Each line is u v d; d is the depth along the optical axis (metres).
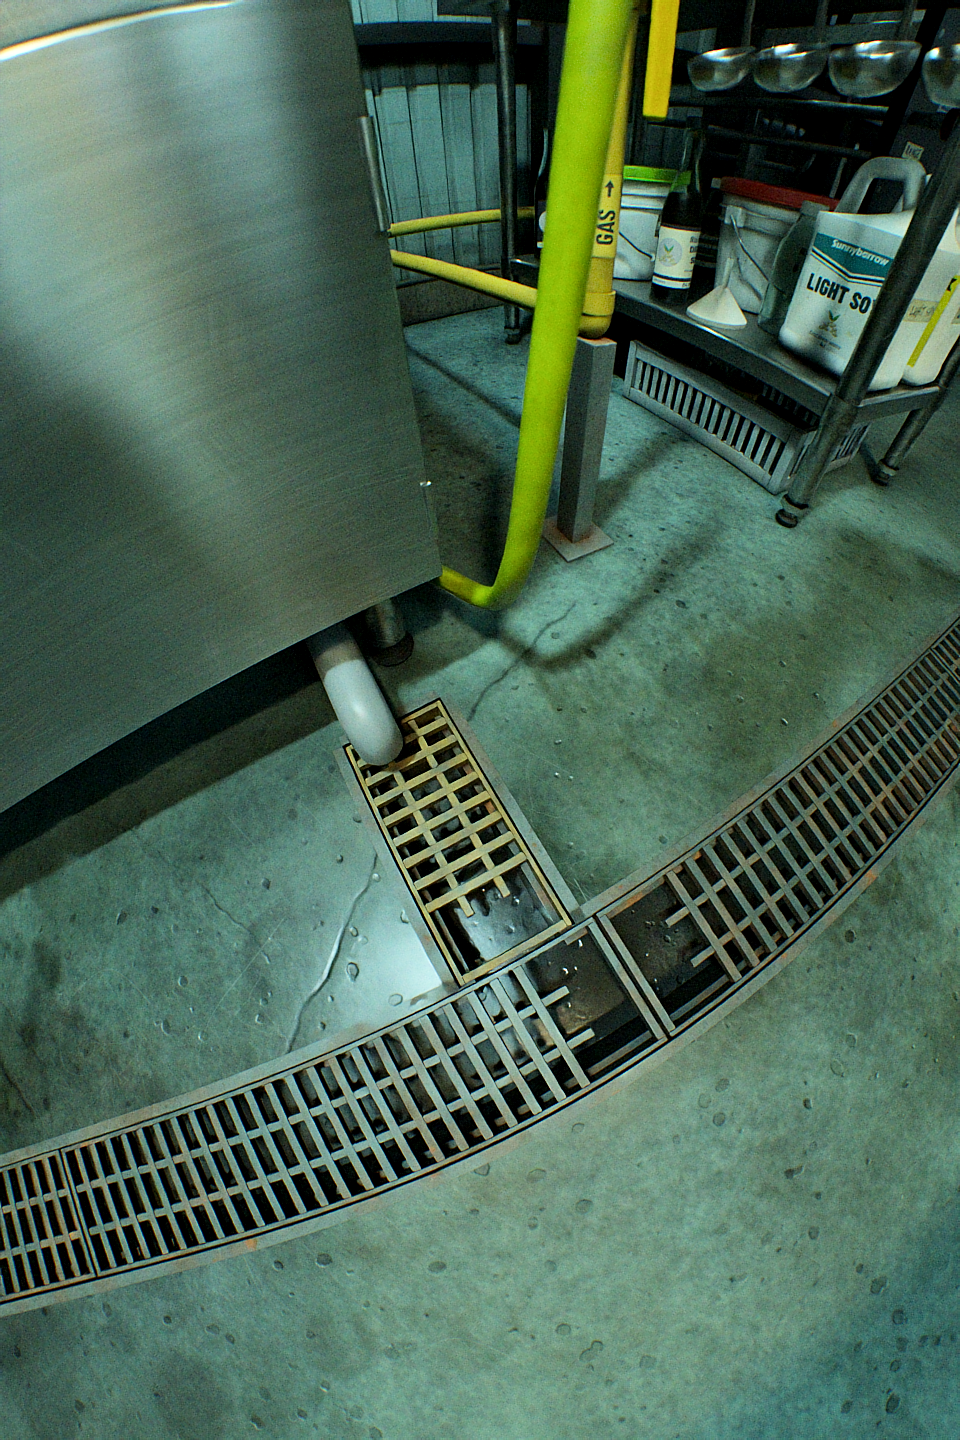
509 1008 0.370
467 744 0.490
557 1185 0.291
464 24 0.521
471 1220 0.280
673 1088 0.322
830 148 0.563
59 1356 0.195
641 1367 0.203
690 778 0.455
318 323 0.186
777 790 0.450
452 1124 0.324
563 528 0.611
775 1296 0.218
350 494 0.283
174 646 0.301
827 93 0.775
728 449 0.689
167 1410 0.183
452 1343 0.224
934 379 0.474
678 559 0.596
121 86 0.076
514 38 0.421
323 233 0.151
